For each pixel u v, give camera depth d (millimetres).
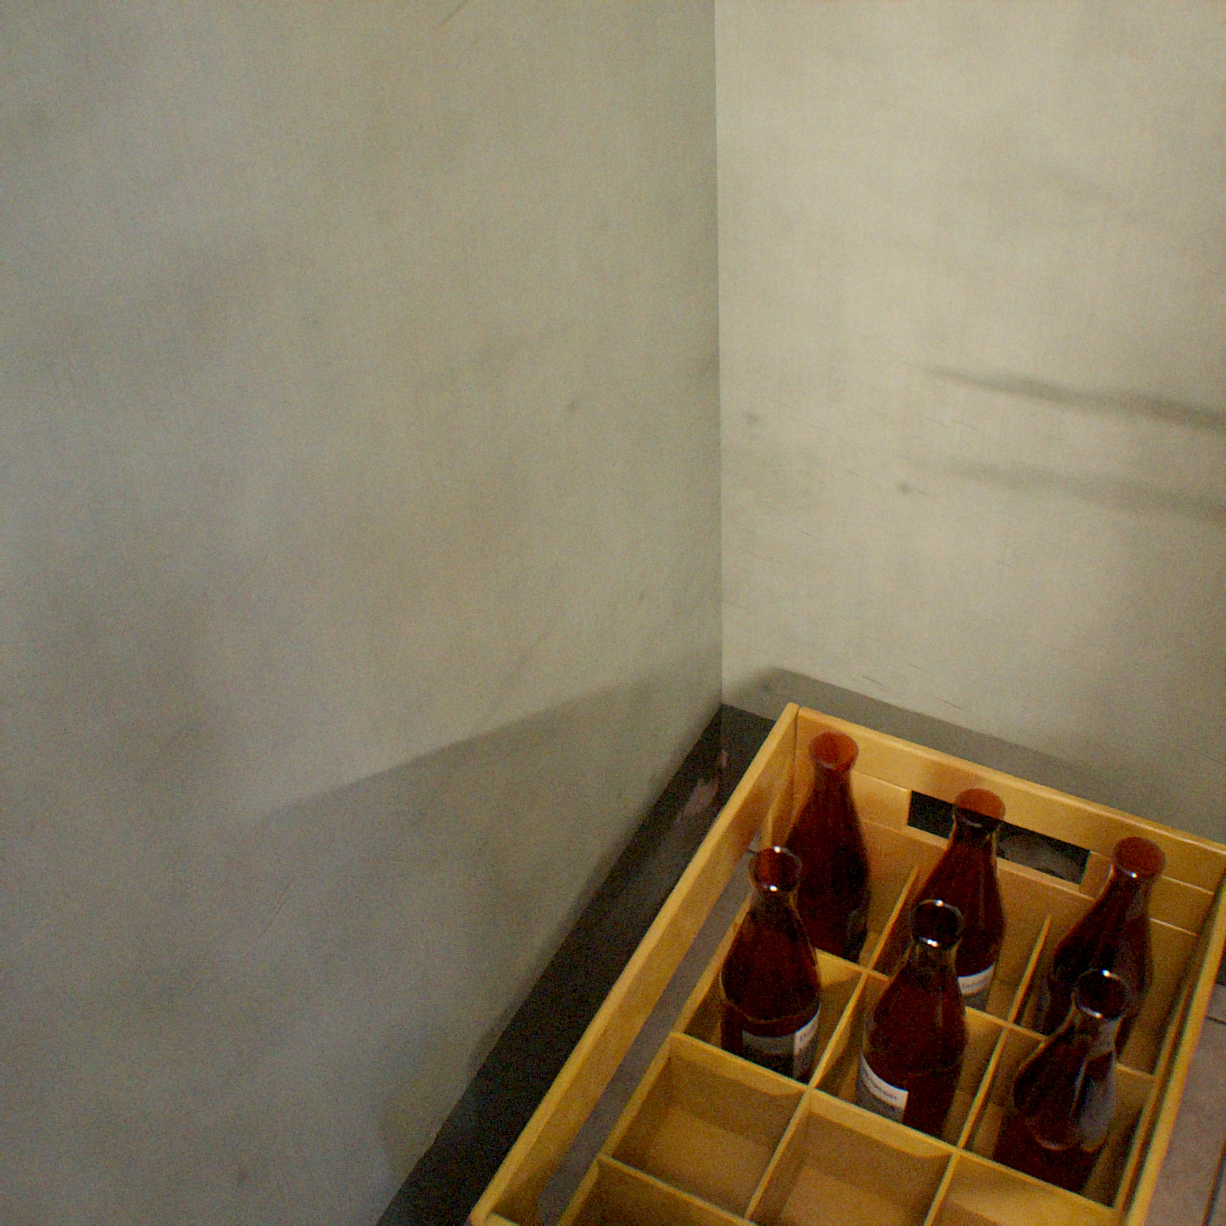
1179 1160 811
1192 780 808
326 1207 648
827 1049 777
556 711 725
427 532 563
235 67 392
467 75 495
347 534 513
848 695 906
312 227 445
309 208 441
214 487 439
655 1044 896
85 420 382
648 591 791
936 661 850
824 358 753
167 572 431
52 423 371
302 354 460
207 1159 542
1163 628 753
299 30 411
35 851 410
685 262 710
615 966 929
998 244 662
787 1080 764
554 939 815
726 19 656
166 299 396
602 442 683
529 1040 826
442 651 601
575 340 628
